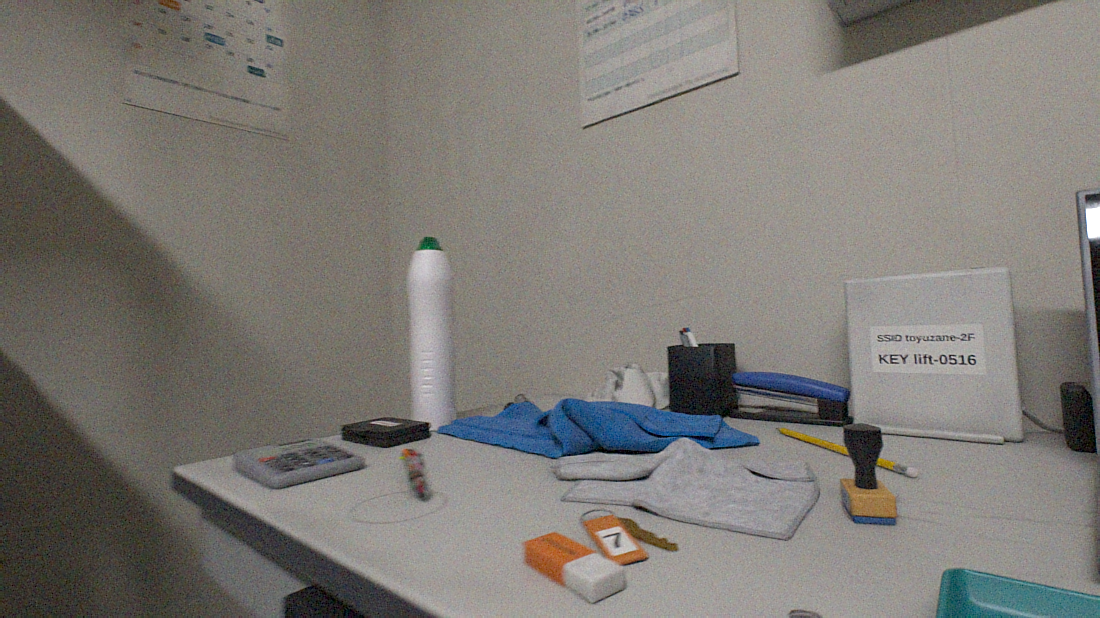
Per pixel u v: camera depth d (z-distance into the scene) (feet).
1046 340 1.832
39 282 2.932
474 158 3.865
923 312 1.825
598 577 0.832
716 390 2.249
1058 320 1.813
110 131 3.208
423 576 0.940
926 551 0.953
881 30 2.170
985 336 1.715
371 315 4.431
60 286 2.996
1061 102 1.814
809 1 2.356
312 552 1.118
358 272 4.368
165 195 3.397
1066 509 1.118
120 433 3.153
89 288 3.089
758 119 2.499
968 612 0.733
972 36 1.975
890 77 2.148
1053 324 1.821
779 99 2.436
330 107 4.275
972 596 0.749
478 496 1.370
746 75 2.540
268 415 3.778
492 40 3.750
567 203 3.273
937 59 2.045
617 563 0.941
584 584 0.834
